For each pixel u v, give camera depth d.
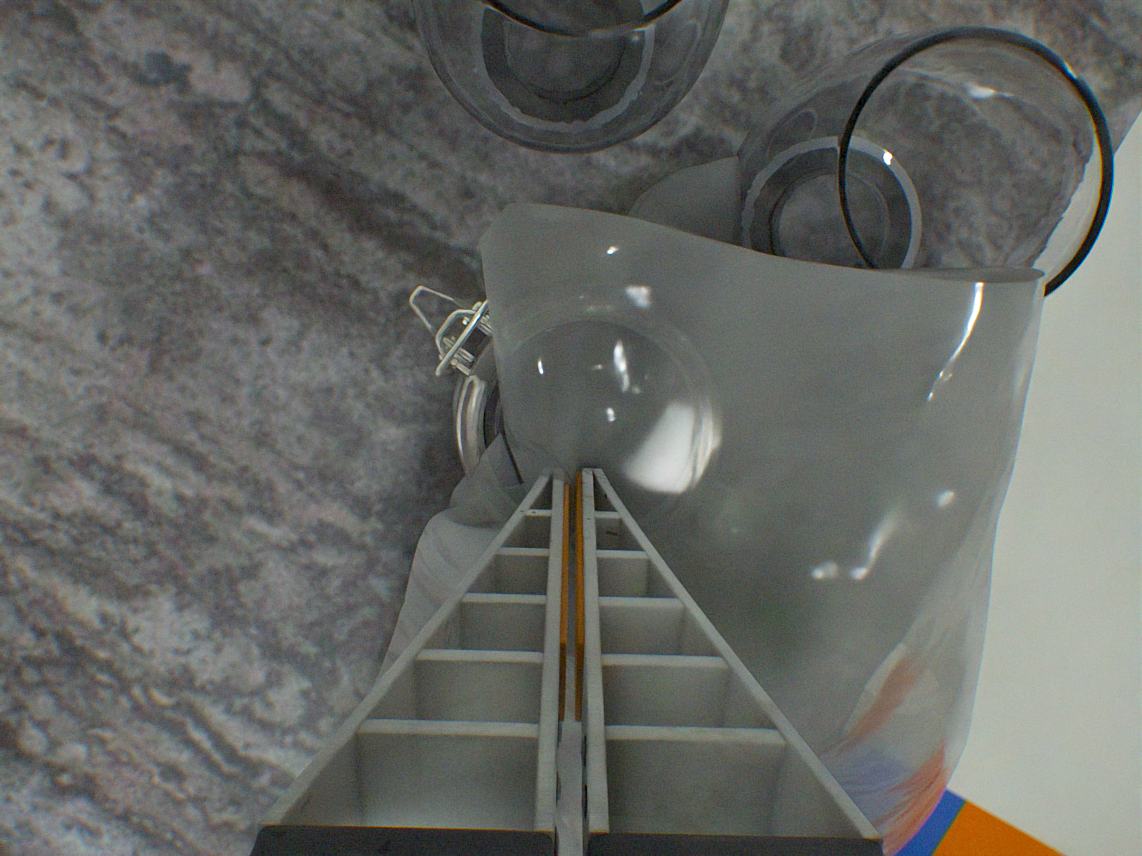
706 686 0.120
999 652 0.324
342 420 0.302
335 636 0.308
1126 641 0.326
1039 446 0.318
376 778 0.108
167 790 0.310
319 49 0.290
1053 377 0.316
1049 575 0.322
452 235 0.298
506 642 0.135
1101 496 0.321
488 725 0.107
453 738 0.105
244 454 0.301
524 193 0.298
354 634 0.309
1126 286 0.314
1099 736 0.329
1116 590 0.324
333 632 0.308
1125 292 0.314
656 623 0.134
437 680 0.120
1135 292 0.314
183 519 0.302
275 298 0.297
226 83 0.290
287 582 0.306
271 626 0.307
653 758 0.106
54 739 0.306
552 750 0.103
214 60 0.289
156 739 0.308
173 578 0.303
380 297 0.299
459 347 0.191
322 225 0.295
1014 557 0.321
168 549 0.302
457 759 0.106
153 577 0.303
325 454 0.302
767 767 0.107
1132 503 0.321
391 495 0.305
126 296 0.294
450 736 0.105
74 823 0.309
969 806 0.329
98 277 0.293
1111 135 0.307
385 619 0.309
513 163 0.297
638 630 0.134
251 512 0.303
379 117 0.293
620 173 0.299
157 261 0.293
